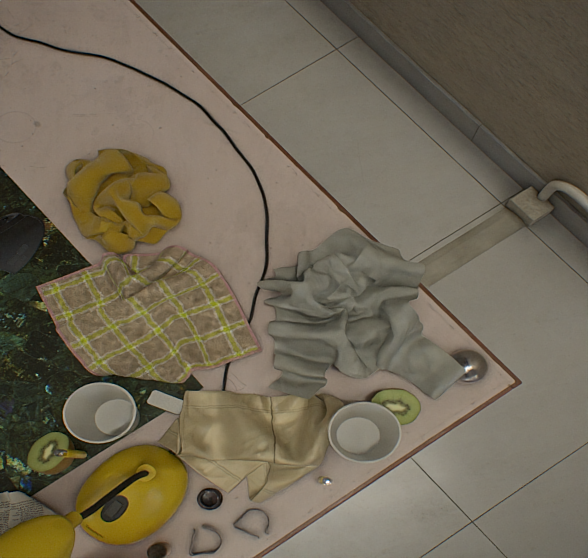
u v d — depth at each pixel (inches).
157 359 45.01
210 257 47.06
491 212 84.10
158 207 46.60
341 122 86.67
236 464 44.04
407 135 86.27
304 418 44.38
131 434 44.57
